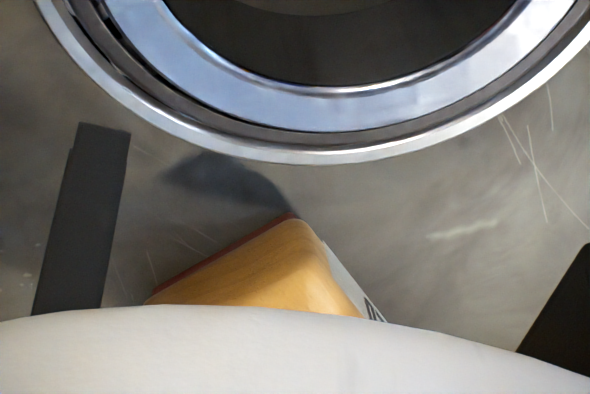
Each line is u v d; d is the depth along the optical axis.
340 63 0.169
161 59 0.158
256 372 0.067
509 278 0.214
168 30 0.156
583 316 0.103
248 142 0.172
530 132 0.197
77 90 0.182
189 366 0.068
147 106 0.166
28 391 0.067
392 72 0.166
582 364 0.101
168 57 0.158
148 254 0.200
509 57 0.165
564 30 0.167
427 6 0.174
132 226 0.197
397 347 0.071
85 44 0.160
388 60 0.168
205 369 0.067
